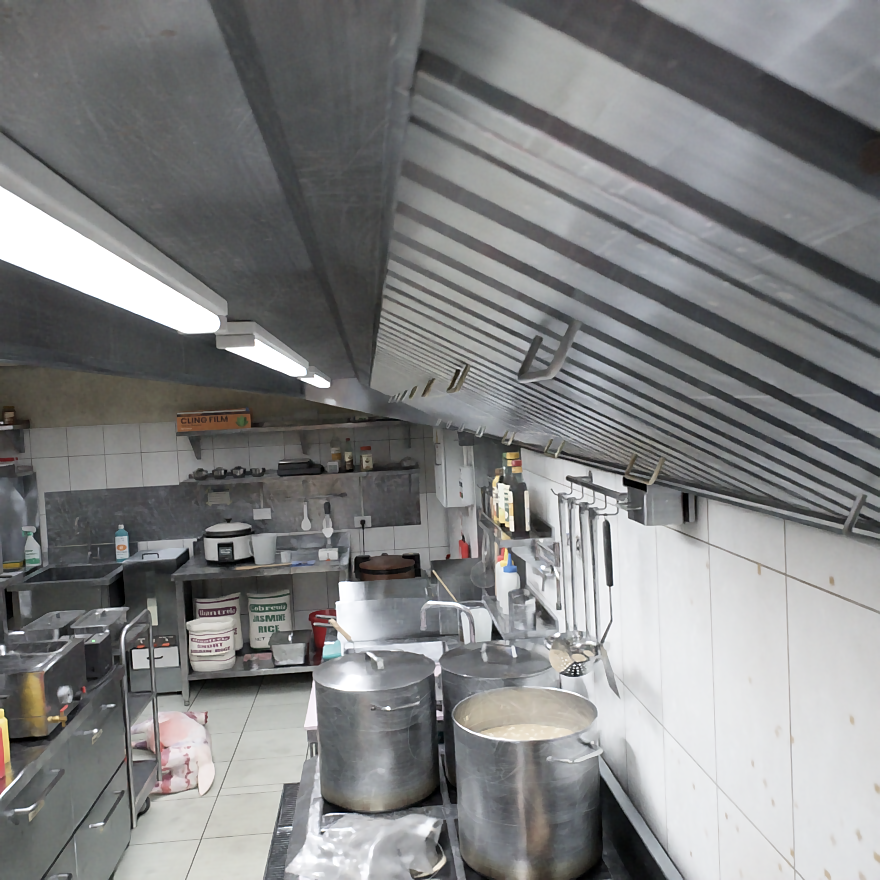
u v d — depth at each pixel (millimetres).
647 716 1706
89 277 617
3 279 792
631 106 204
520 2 186
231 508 5928
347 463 5754
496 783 1705
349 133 300
